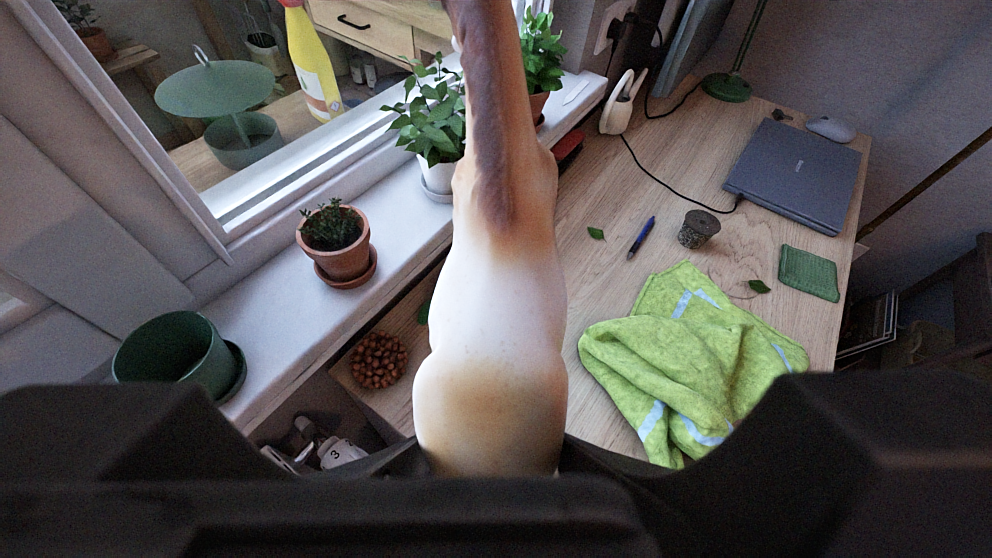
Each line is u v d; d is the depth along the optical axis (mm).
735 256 722
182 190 377
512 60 106
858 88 1084
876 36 1000
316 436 523
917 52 977
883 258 1327
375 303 489
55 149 281
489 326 113
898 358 1232
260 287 467
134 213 343
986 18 883
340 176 526
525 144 116
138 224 350
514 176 114
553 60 593
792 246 746
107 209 325
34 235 282
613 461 88
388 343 543
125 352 339
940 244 1208
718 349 551
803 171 848
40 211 278
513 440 107
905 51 987
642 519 68
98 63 286
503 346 111
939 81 987
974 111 986
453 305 122
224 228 443
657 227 756
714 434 464
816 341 623
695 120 991
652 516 64
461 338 113
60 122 276
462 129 467
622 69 1069
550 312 120
